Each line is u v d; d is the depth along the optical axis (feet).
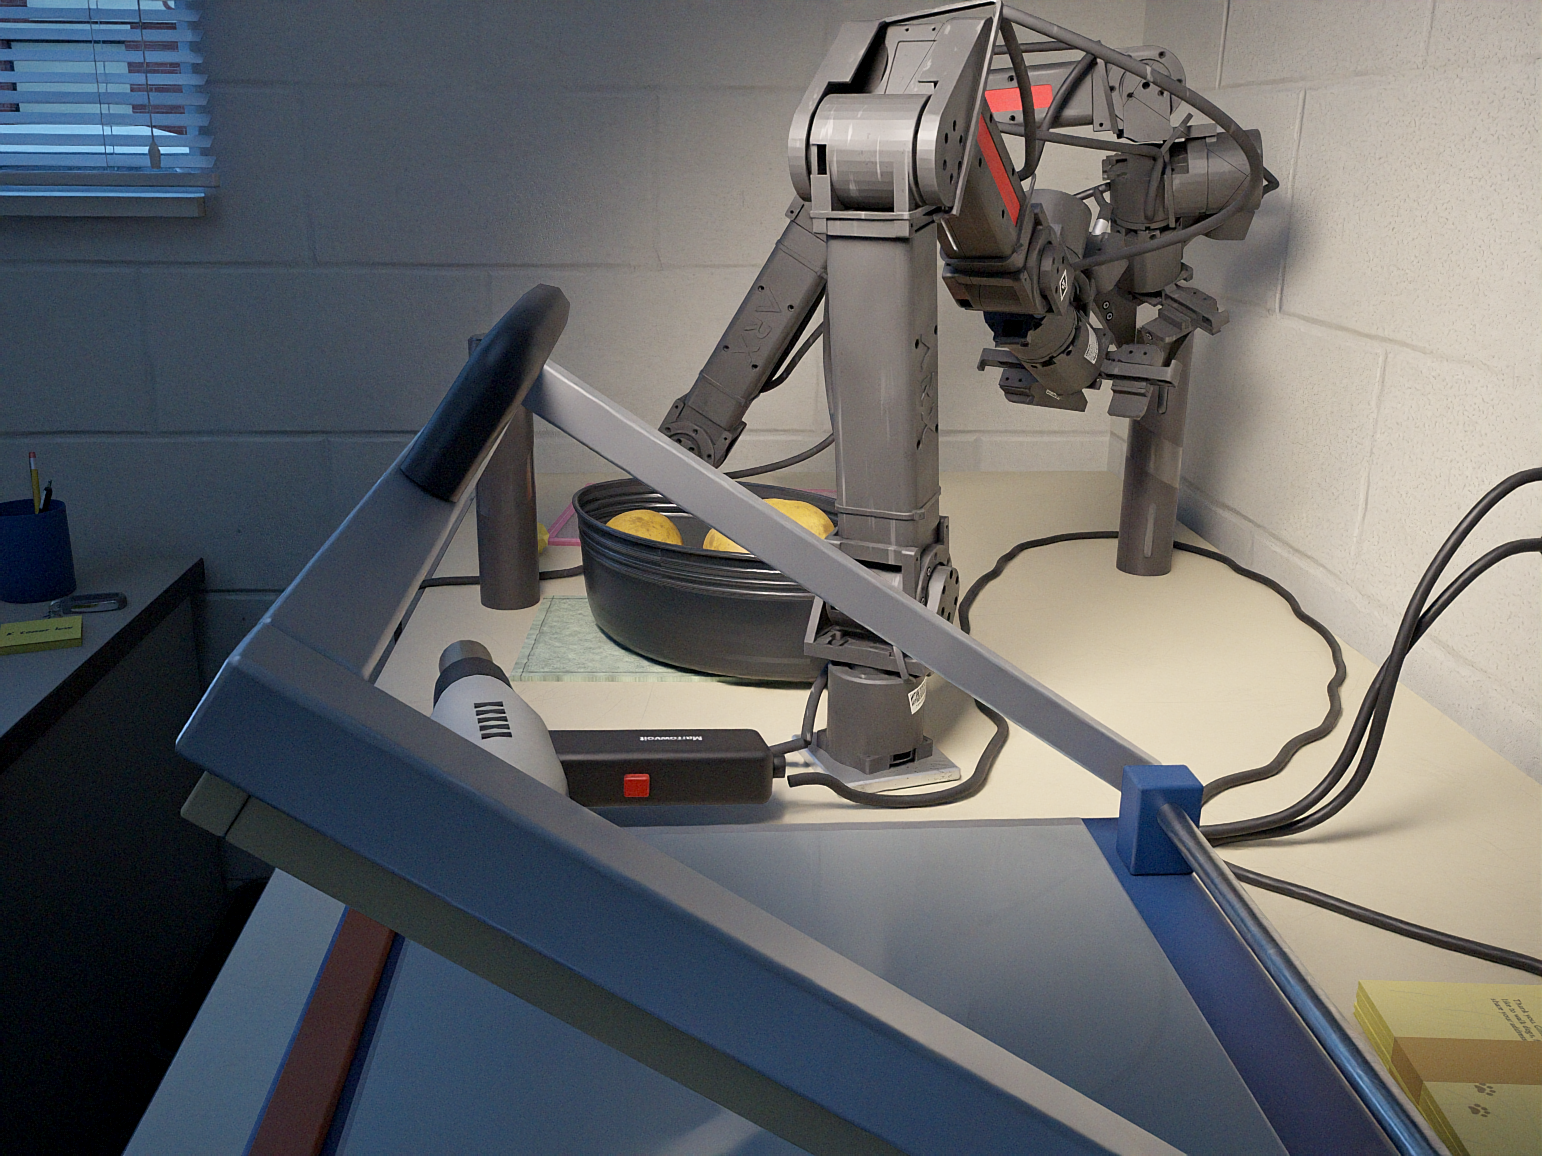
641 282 5.585
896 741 2.828
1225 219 2.973
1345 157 3.841
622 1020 0.792
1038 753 3.003
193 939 5.711
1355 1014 2.094
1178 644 3.681
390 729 0.730
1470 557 3.260
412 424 5.682
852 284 2.567
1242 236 3.914
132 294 5.455
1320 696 3.340
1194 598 4.063
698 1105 1.530
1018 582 4.191
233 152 5.332
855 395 2.658
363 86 5.298
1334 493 3.924
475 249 5.501
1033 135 2.912
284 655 0.728
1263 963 1.670
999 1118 0.810
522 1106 1.524
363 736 0.715
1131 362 3.639
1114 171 3.664
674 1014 0.774
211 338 5.526
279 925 2.303
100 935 4.776
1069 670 3.486
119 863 4.948
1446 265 3.349
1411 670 3.524
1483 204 3.194
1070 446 5.911
